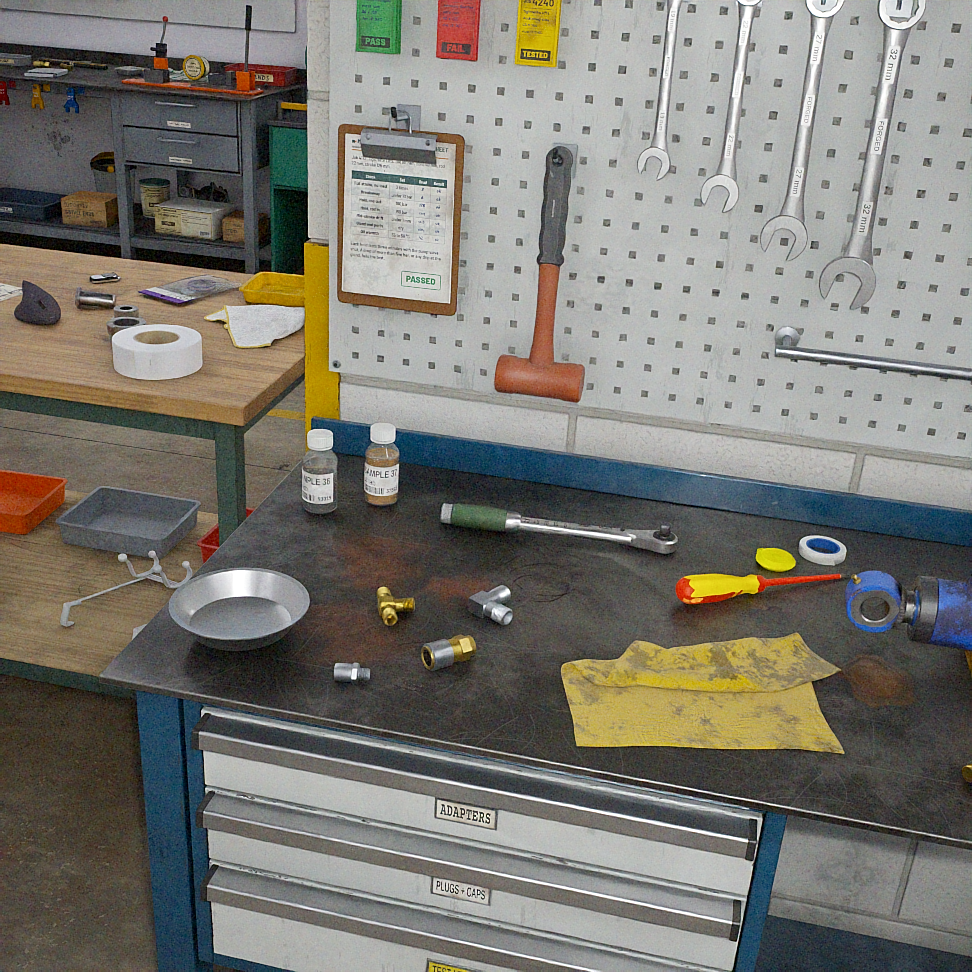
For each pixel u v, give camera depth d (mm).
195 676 1225
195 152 5255
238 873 1307
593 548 1532
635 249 1556
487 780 1160
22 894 2130
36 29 5921
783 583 1458
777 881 1946
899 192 1455
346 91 1558
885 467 1622
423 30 1505
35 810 2328
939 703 1258
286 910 1276
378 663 1266
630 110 1487
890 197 1460
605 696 1233
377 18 1459
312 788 1240
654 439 1682
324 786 1235
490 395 1711
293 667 1250
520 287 1612
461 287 1655
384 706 1197
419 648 1296
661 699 1234
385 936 1257
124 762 2475
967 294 1508
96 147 6104
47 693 2675
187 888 1350
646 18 1440
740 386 1599
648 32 1446
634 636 1344
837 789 1119
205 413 2027
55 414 2138
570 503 1649
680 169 1503
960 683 1296
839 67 1414
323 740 1201
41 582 2654
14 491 3034
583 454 1716
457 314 1672
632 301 1585
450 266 1585
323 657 1270
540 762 1135
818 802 1101
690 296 1565
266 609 1325
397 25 1469
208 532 2787
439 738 1155
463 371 1681
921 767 1157
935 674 1309
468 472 1723
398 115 1553
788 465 1653
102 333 2310
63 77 5359
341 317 1690
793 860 1922
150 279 2665
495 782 1158
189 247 5469
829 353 1489
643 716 1205
